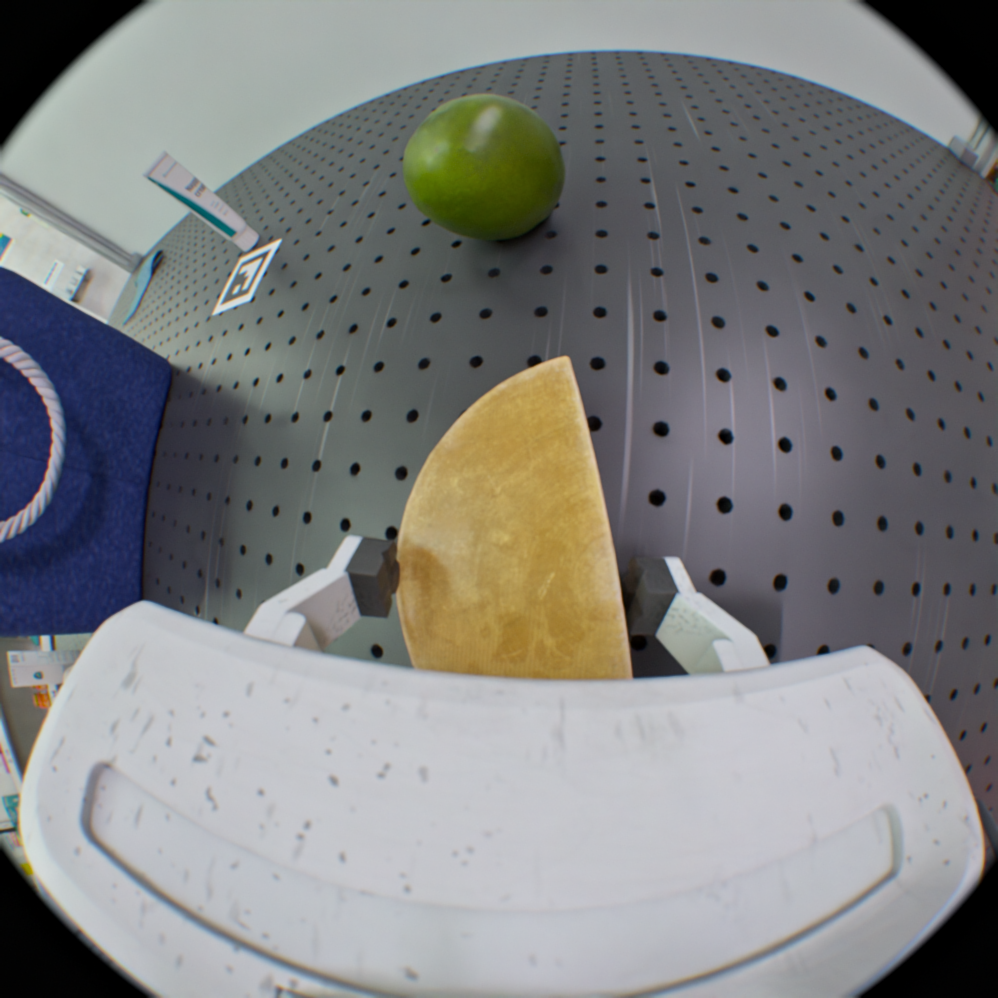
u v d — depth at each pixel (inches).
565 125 6.43
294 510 6.31
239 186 12.29
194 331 9.28
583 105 6.48
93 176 7.43
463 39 7.20
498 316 5.78
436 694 2.09
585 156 6.03
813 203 4.43
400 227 6.96
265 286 8.18
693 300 4.93
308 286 7.47
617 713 2.00
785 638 3.87
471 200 4.29
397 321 6.36
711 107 5.45
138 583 7.80
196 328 9.27
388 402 6.07
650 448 4.81
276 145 12.07
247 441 7.08
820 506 3.99
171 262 13.12
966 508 2.95
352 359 6.51
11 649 15.60
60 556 5.07
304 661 2.17
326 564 5.92
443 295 6.18
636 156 5.70
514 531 3.98
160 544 7.87
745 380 4.55
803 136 4.58
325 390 6.57
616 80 6.49
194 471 7.67
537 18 5.94
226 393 7.72
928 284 3.42
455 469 4.35
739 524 4.32
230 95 7.50
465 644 3.92
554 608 3.70
